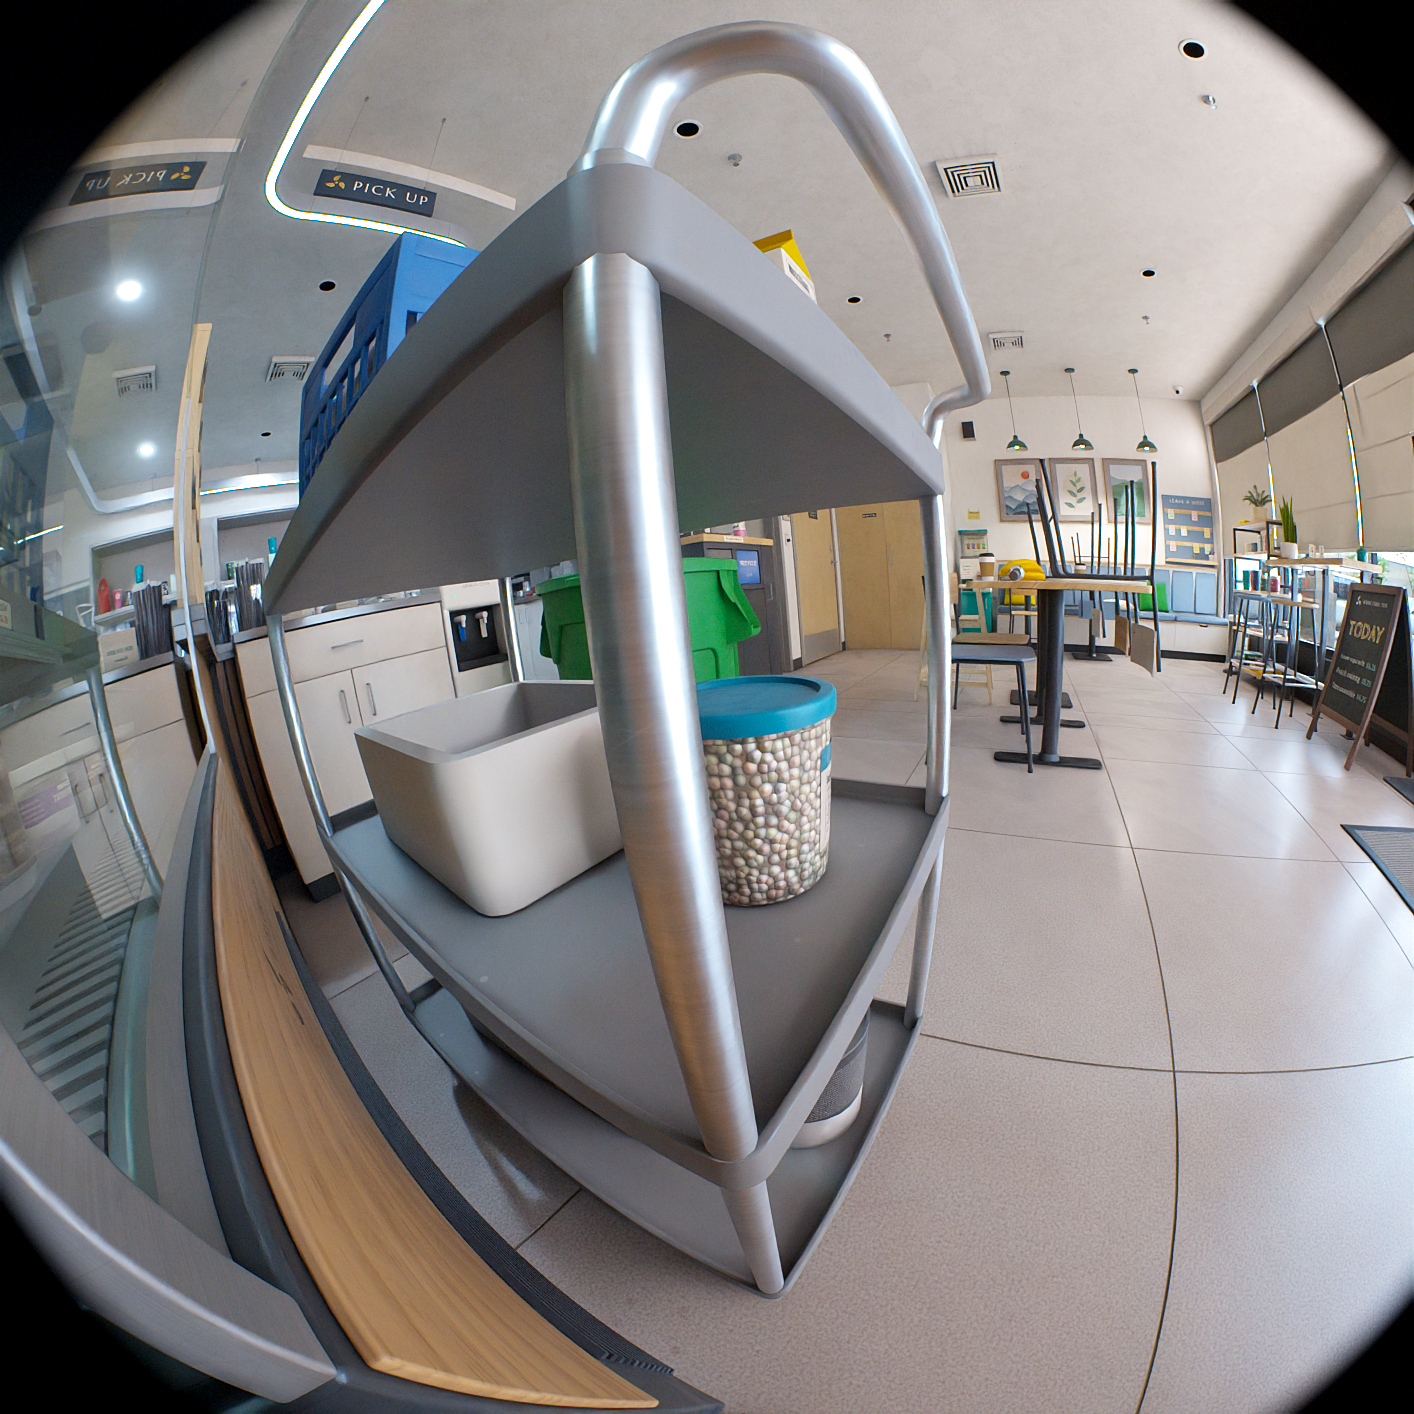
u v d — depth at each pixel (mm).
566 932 370
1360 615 1096
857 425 218
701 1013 135
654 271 85
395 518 252
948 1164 487
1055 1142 465
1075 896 1013
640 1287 347
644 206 75
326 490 197
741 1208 183
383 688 1355
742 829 365
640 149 69
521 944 354
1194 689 2688
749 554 2808
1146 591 1277
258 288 947
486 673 1739
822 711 360
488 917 389
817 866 406
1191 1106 412
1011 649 1892
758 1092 221
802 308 145
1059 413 4057
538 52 441
